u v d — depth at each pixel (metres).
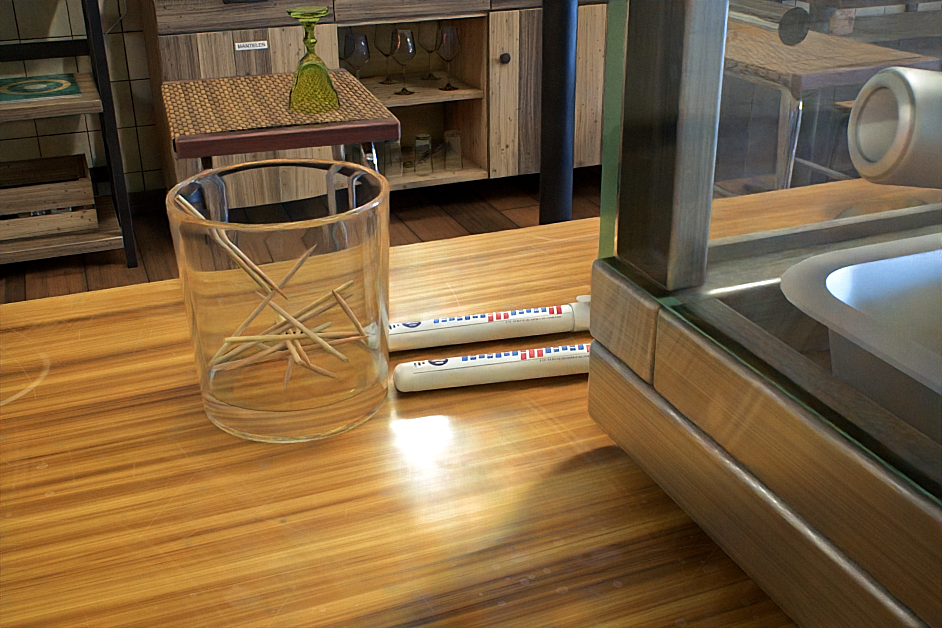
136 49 3.349
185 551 0.338
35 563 0.333
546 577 0.325
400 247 0.585
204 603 0.315
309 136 1.593
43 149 3.360
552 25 1.903
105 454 0.392
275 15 3.017
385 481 0.374
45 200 3.024
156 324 0.496
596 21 3.394
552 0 1.886
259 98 1.794
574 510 0.356
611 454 0.388
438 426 0.408
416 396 0.430
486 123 3.409
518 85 3.382
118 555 0.337
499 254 0.573
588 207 3.579
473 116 3.506
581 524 0.349
